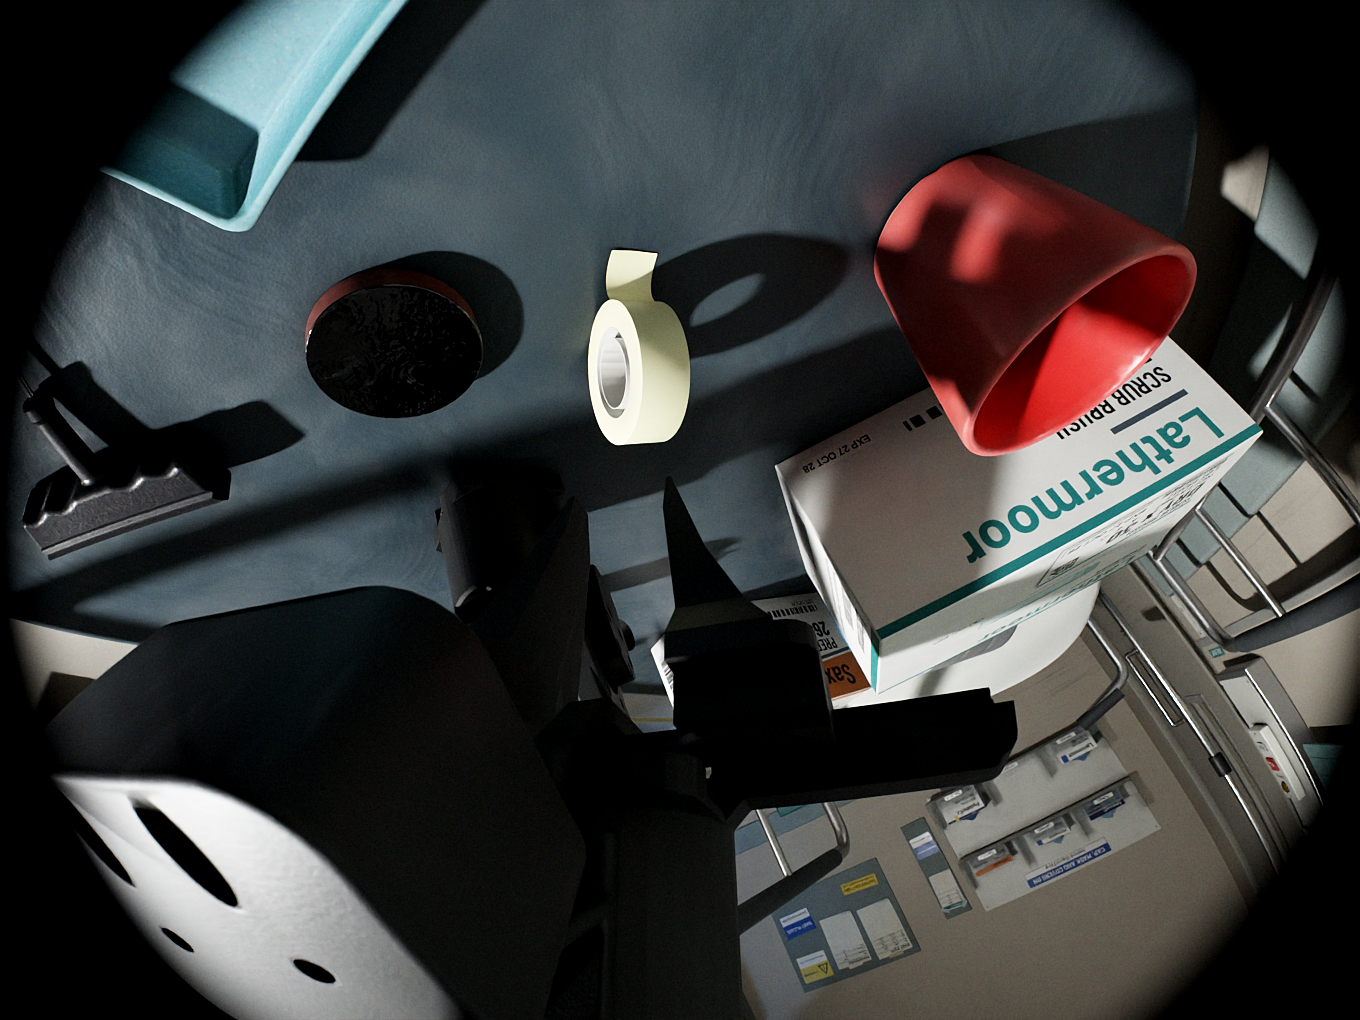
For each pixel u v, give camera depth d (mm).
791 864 3530
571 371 257
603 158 188
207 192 137
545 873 59
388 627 50
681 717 113
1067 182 273
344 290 182
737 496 399
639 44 163
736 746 115
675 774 101
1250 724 1114
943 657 468
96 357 166
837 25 177
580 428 288
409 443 254
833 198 235
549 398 265
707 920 101
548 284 219
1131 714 2899
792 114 199
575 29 154
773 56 179
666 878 100
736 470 372
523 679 151
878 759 120
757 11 166
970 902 3008
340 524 277
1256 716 1055
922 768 113
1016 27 195
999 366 202
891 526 346
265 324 186
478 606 270
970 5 183
